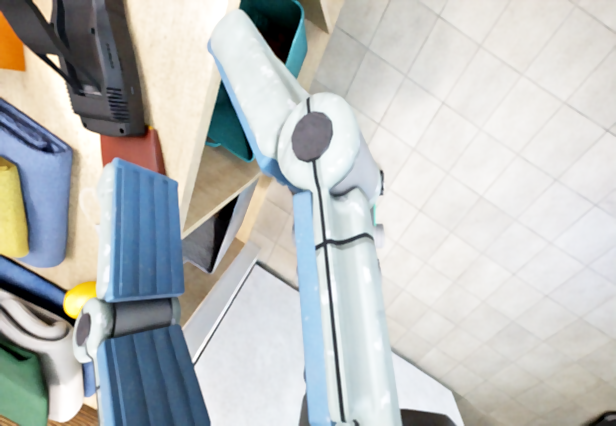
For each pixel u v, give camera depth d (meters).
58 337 0.440
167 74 0.300
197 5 0.266
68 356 0.454
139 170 0.081
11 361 0.402
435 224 1.182
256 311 1.171
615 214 1.023
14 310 0.439
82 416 0.651
